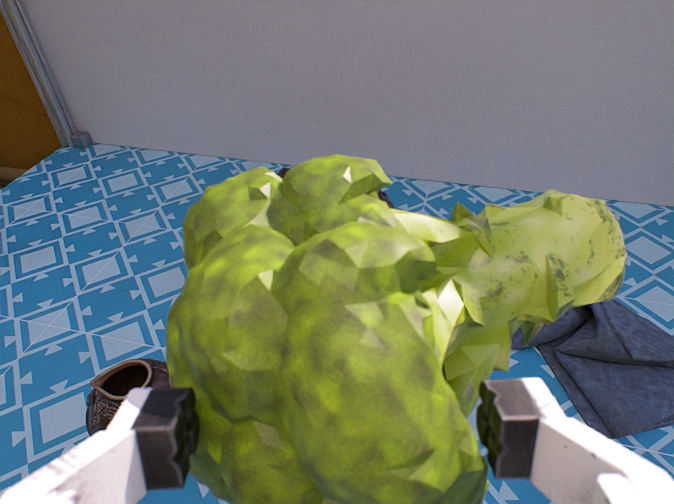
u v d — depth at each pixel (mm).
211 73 930
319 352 104
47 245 843
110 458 105
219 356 116
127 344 674
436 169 936
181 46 911
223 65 913
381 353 101
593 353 596
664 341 608
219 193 150
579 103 795
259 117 963
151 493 522
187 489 523
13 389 626
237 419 122
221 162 1033
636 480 94
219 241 140
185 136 1039
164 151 1076
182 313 122
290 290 111
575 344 607
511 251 180
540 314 179
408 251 111
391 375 100
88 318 712
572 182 883
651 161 824
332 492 107
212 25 870
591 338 605
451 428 104
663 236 806
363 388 100
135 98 1010
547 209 197
